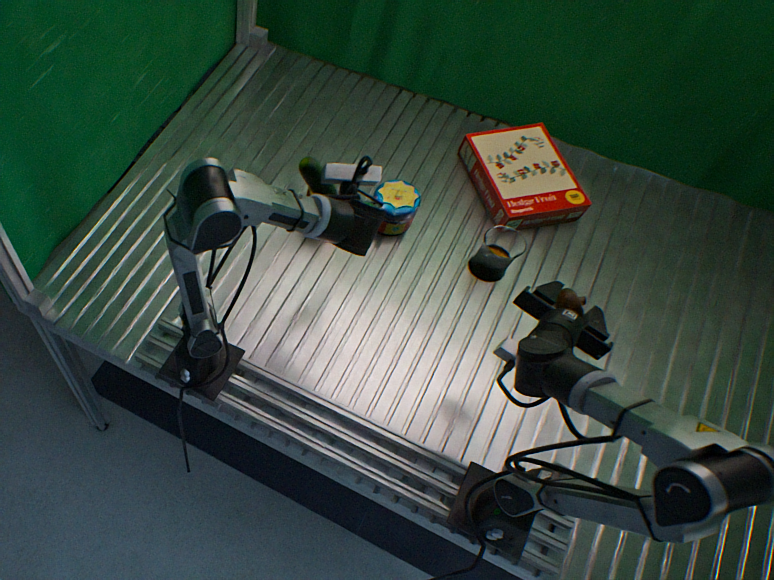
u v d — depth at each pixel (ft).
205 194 2.133
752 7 3.149
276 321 3.669
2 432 5.983
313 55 4.735
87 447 5.888
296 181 4.168
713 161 3.853
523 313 3.643
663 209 3.972
